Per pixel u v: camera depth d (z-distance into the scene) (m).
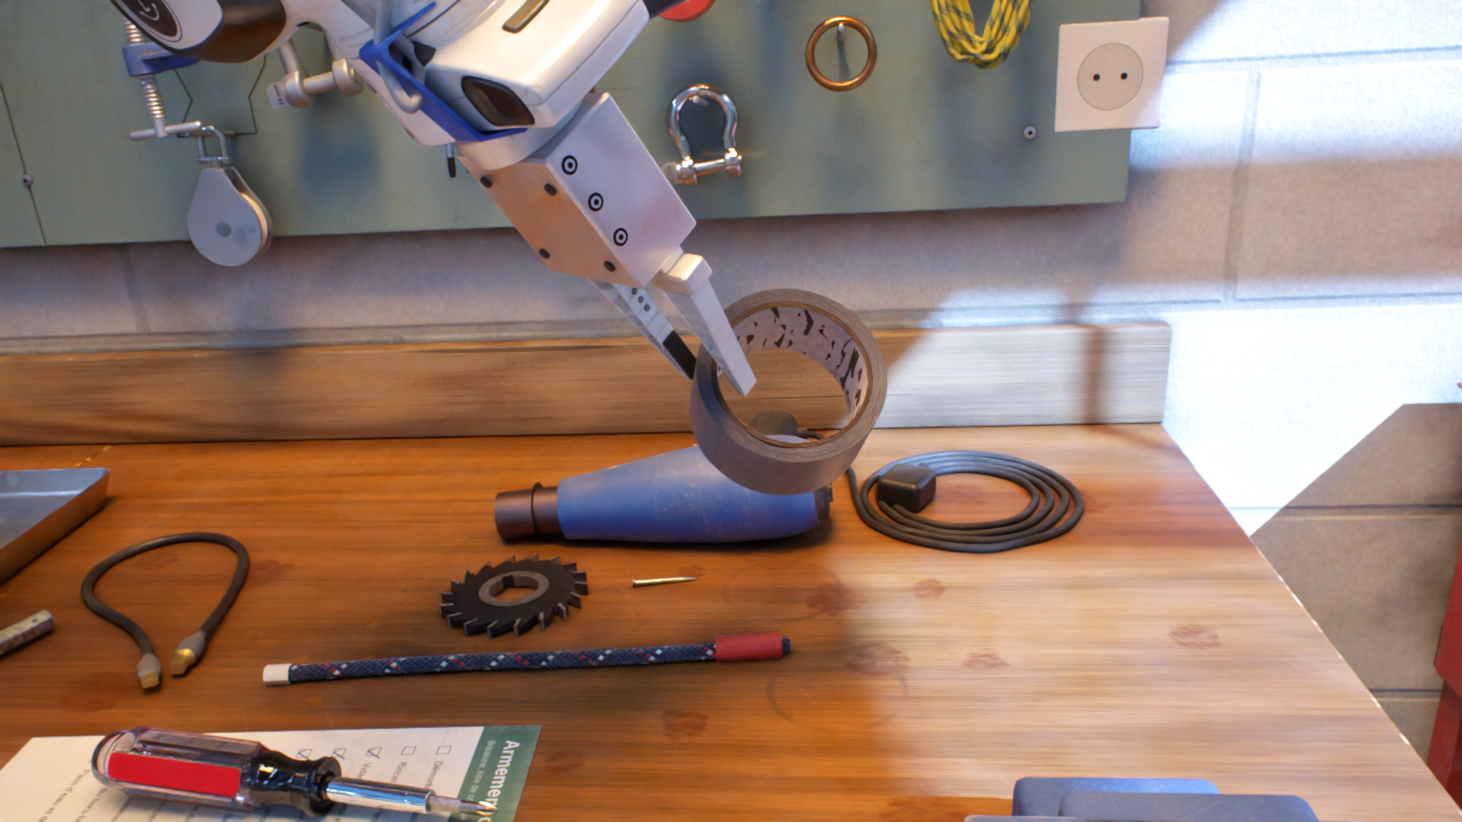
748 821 0.532
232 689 0.664
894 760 0.568
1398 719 1.080
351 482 0.951
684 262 0.517
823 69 0.875
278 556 0.827
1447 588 1.025
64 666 0.699
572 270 0.542
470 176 0.932
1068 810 0.352
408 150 0.929
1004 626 0.680
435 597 0.755
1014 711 0.600
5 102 0.946
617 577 0.766
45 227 0.984
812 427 1.000
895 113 0.882
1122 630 0.668
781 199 0.916
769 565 0.770
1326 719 0.578
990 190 0.898
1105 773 0.549
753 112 0.892
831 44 0.868
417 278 1.005
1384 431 0.976
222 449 1.044
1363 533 1.012
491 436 1.035
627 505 0.787
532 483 0.927
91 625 0.746
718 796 0.550
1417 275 0.924
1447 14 0.851
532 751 0.591
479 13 0.419
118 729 0.632
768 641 0.658
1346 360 0.956
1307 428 0.981
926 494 0.838
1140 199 0.922
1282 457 0.993
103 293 1.039
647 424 1.014
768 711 0.613
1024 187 0.894
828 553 0.781
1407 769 0.539
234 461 1.013
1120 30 0.845
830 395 0.987
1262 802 0.349
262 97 0.924
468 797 0.559
